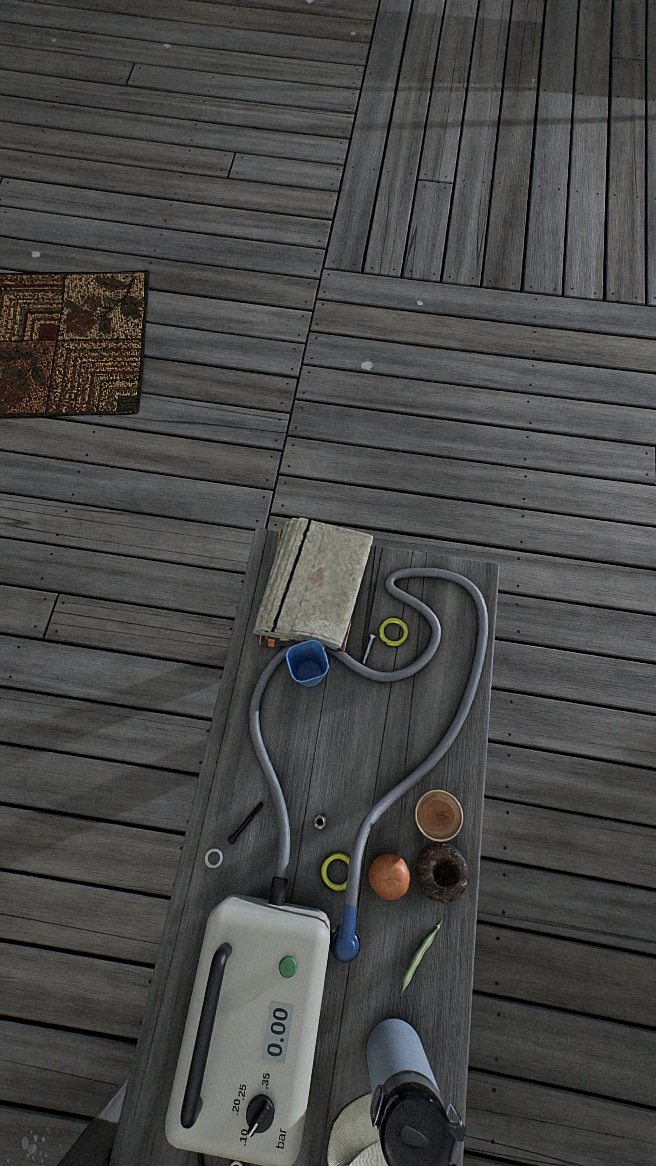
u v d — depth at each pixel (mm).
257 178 2400
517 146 2458
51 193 2366
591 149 2451
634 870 1544
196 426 2004
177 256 2261
